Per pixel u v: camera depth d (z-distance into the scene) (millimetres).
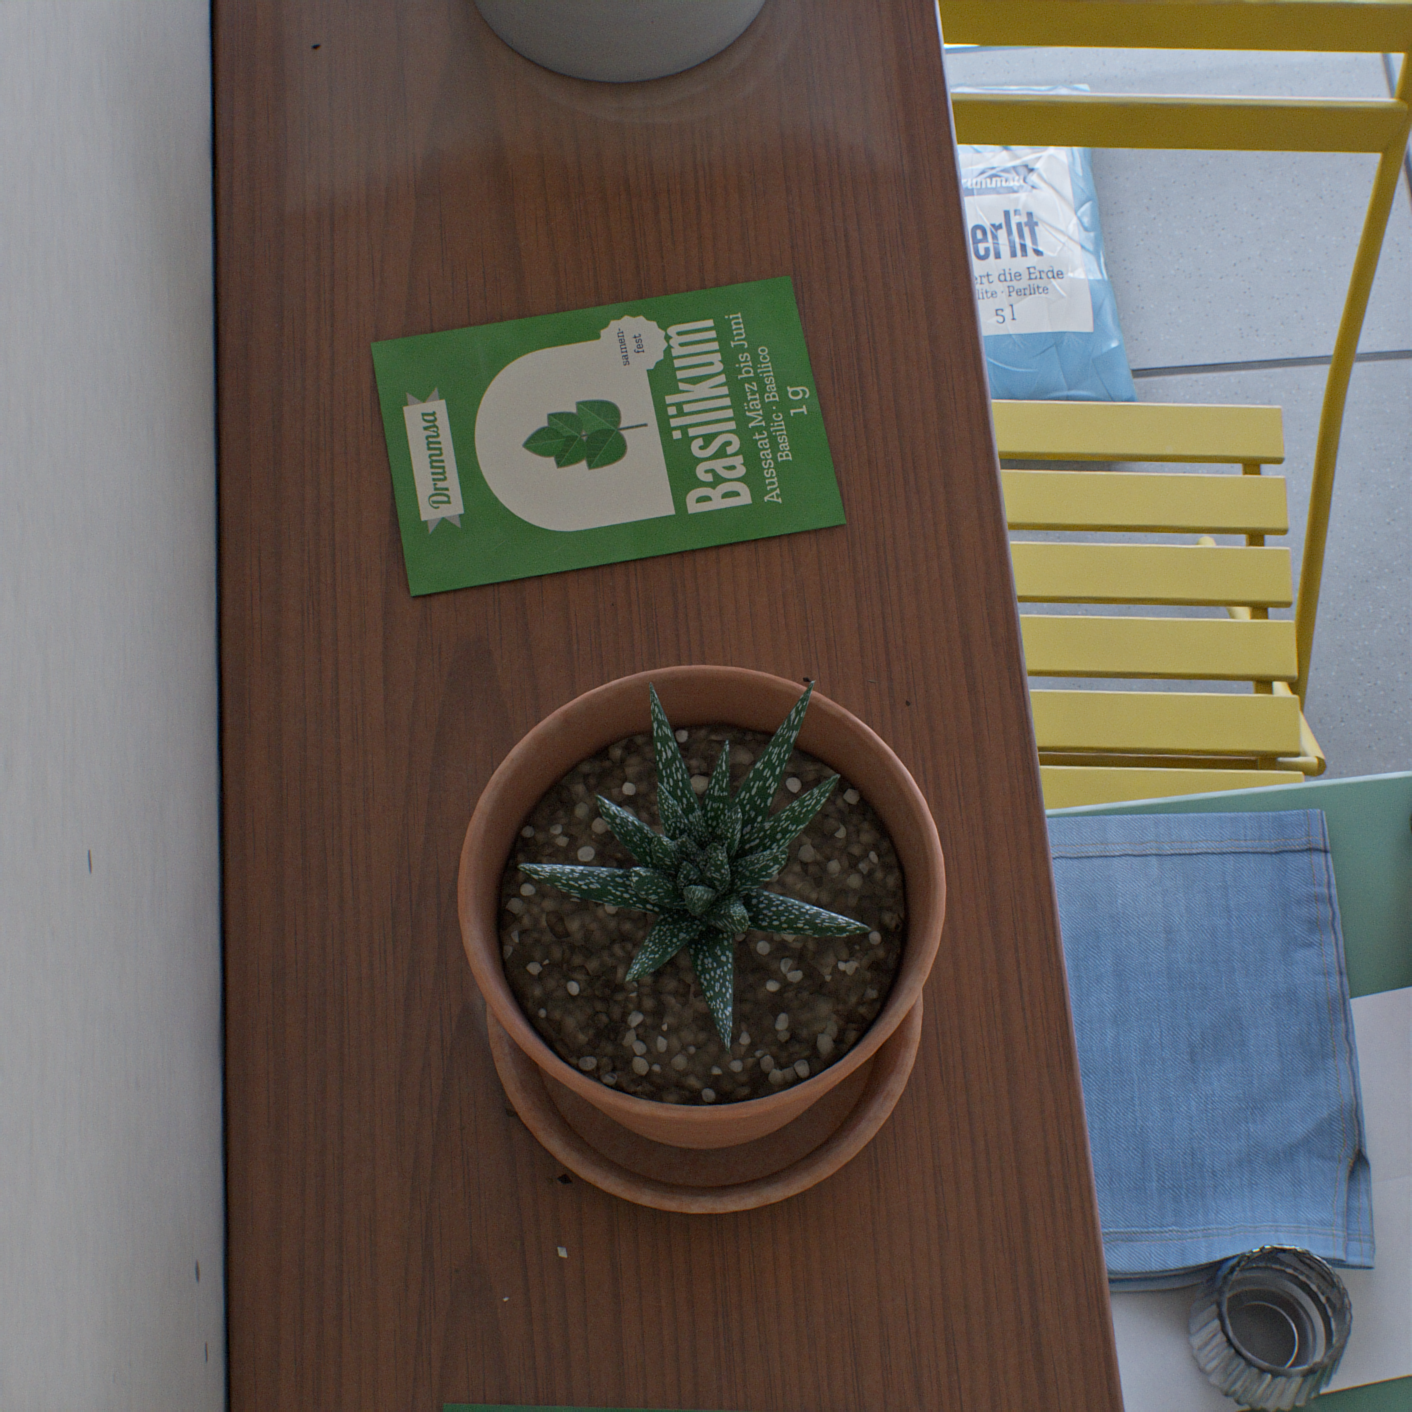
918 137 866
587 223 855
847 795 685
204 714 771
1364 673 2515
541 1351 723
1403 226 2695
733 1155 738
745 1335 725
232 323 842
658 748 651
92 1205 576
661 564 810
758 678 681
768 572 809
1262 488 2075
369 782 784
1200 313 2659
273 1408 718
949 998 760
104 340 662
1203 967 1659
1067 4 1804
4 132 568
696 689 686
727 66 877
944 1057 753
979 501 818
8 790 529
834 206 857
